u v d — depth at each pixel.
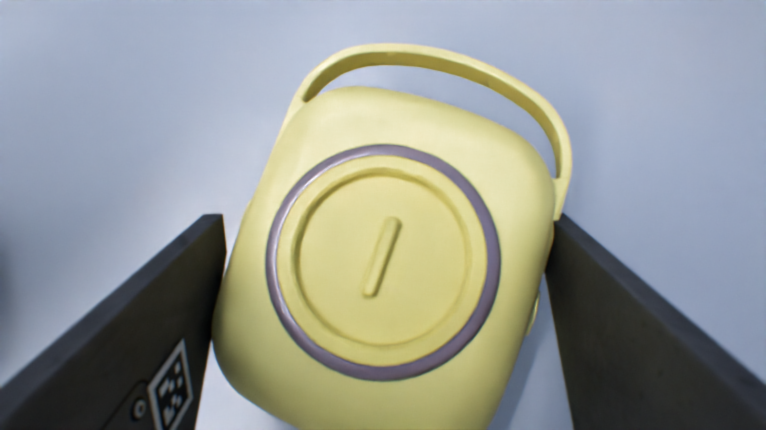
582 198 0.149
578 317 0.090
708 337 0.060
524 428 0.137
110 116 0.165
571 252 0.093
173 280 0.083
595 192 0.149
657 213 0.146
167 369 0.080
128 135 0.163
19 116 0.168
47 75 0.170
